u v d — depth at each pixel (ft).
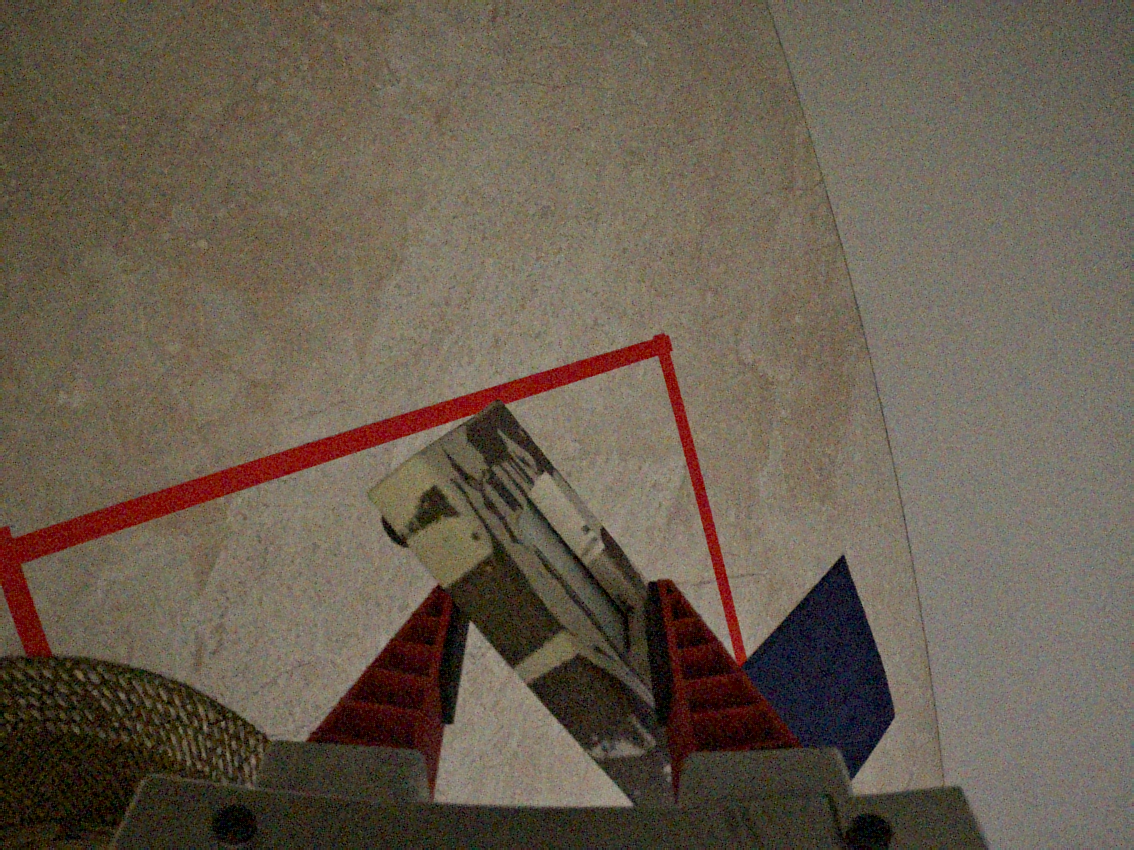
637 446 2.009
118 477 1.277
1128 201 1.911
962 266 2.373
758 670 2.210
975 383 2.446
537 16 1.945
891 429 2.734
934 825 0.312
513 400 1.794
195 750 1.281
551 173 1.923
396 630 1.572
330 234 1.561
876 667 2.555
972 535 2.586
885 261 2.577
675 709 0.455
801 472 2.415
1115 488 2.154
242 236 1.449
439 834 0.318
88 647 1.212
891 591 2.695
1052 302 2.177
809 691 2.339
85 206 1.268
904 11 2.243
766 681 2.225
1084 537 2.268
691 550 2.093
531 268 1.859
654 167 2.146
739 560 2.206
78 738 1.155
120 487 1.278
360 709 0.438
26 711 1.112
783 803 0.332
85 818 1.161
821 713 2.371
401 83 1.687
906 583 2.764
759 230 2.403
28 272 1.201
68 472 1.224
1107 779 2.332
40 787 1.089
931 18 2.185
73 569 1.213
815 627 2.384
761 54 2.533
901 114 2.372
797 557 2.369
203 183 1.407
